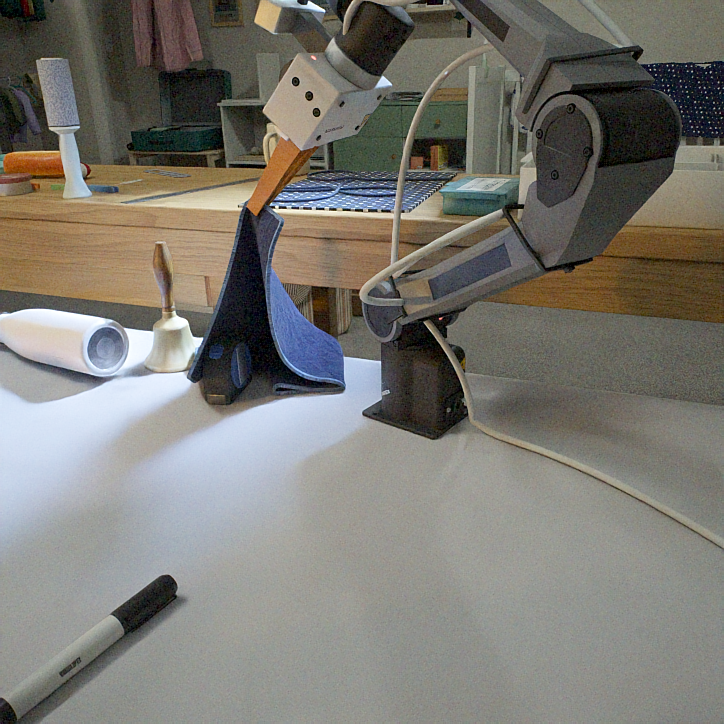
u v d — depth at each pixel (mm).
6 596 510
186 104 5001
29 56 5175
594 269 877
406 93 4126
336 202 1049
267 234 754
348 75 651
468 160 3566
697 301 845
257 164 4946
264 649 455
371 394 806
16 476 664
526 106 468
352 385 830
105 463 681
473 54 584
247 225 801
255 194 761
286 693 423
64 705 420
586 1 503
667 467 641
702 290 838
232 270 795
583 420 731
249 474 654
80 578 526
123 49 5078
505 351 2426
